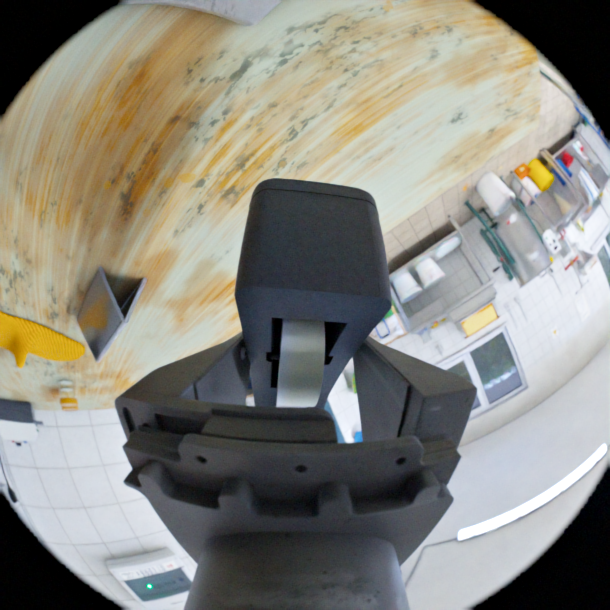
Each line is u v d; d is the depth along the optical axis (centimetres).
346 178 19.8
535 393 177.8
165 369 7.3
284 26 6.5
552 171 145.3
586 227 129.1
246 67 8.6
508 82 9.1
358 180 20.5
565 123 77.6
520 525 47.0
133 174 11.7
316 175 18.5
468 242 203.9
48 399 35.7
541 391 172.4
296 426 5.0
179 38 5.3
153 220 15.8
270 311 8.4
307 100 11.9
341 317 8.6
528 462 103.1
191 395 6.5
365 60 9.4
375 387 9.2
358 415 190.1
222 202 17.5
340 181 20.0
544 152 138.2
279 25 6.3
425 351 276.3
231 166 14.8
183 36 5.2
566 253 143.8
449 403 5.7
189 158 12.8
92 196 11.1
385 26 6.6
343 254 7.9
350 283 7.4
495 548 44.7
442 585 40.7
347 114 13.6
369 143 16.7
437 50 8.0
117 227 14.5
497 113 13.9
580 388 111.3
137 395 5.4
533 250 152.4
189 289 26.0
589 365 119.9
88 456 49.2
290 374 10.5
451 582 39.0
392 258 266.3
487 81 10.0
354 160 18.1
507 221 170.0
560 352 161.6
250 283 7.1
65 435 46.1
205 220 18.4
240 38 6.6
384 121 14.8
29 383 25.1
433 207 194.1
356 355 12.2
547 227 177.3
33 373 23.5
